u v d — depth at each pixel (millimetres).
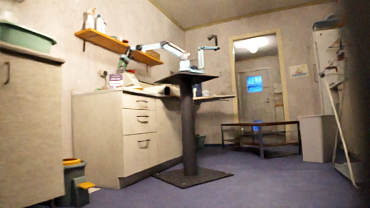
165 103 2272
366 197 82
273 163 2269
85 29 1880
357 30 83
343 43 97
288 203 1159
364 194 84
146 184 1734
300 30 3556
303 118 2238
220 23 4161
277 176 1744
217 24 4185
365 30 77
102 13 2307
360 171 88
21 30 970
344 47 96
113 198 1414
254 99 6917
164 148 2178
